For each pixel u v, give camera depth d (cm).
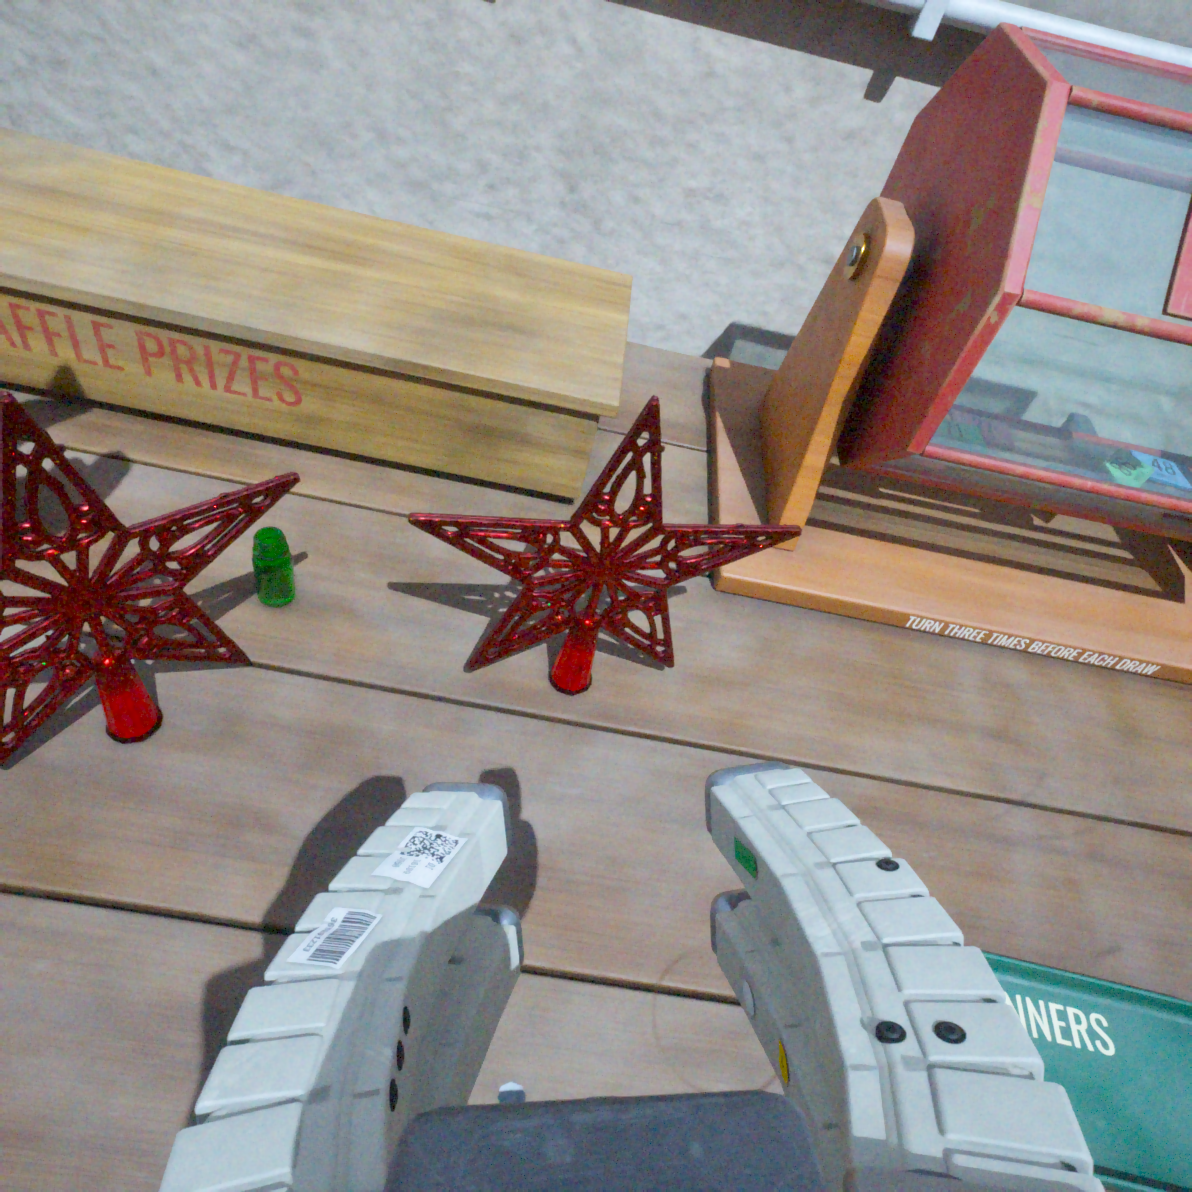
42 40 68.4
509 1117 6.4
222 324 50.0
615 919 41.1
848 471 66.3
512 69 66.9
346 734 44.8
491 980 16.7
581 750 47.0
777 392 64.3
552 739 47.1
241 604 48.9
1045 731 54.8
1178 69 46.7
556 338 55.4
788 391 61.4
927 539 62.6
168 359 52.8
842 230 74.1
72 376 54.4
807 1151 6.0
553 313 57.4
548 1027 37.3
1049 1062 40.3
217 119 71.6
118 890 37.5
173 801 40.6
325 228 58.9
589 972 39.3
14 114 72.8
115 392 55.1
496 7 63.9
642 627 53.9
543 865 42.2
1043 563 63.5
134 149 74.0
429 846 15.6
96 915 36.7
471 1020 15.5
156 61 68.7
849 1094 9.6
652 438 36.5
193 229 55.5
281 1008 11.5
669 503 62.3
